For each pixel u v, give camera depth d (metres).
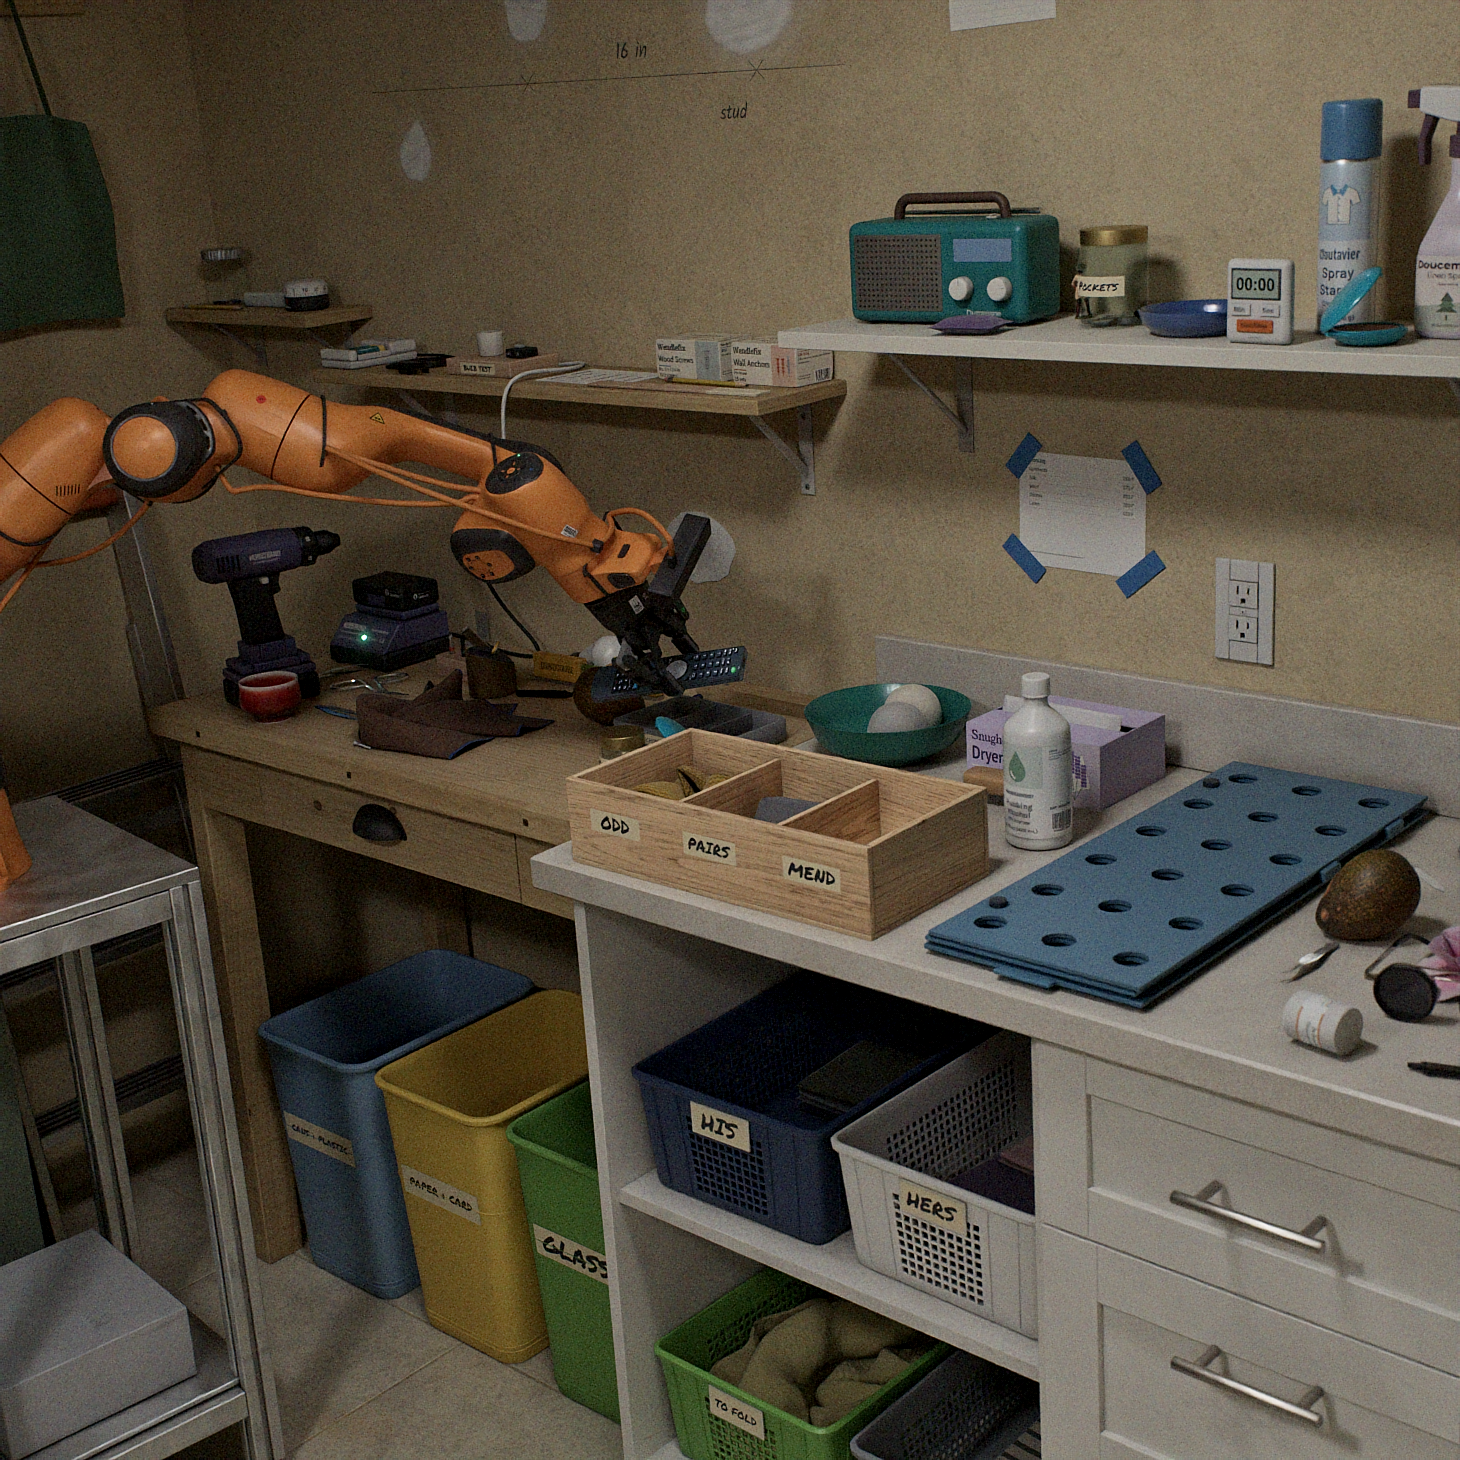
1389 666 2.198
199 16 3.247
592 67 2.726
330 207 3.161
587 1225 2.664
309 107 3.130
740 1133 2.256
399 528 3.260
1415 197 2.048
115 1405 2.611
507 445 2.456
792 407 2.514
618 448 2.885
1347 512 2.183
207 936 2.492
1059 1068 1.857
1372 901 1.863
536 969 3.330
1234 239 2.186
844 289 2.547
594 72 2.726
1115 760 2.268
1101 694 2.430
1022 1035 2.407
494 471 2.349
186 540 3.422
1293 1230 1.690
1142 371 2.301
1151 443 2.317
